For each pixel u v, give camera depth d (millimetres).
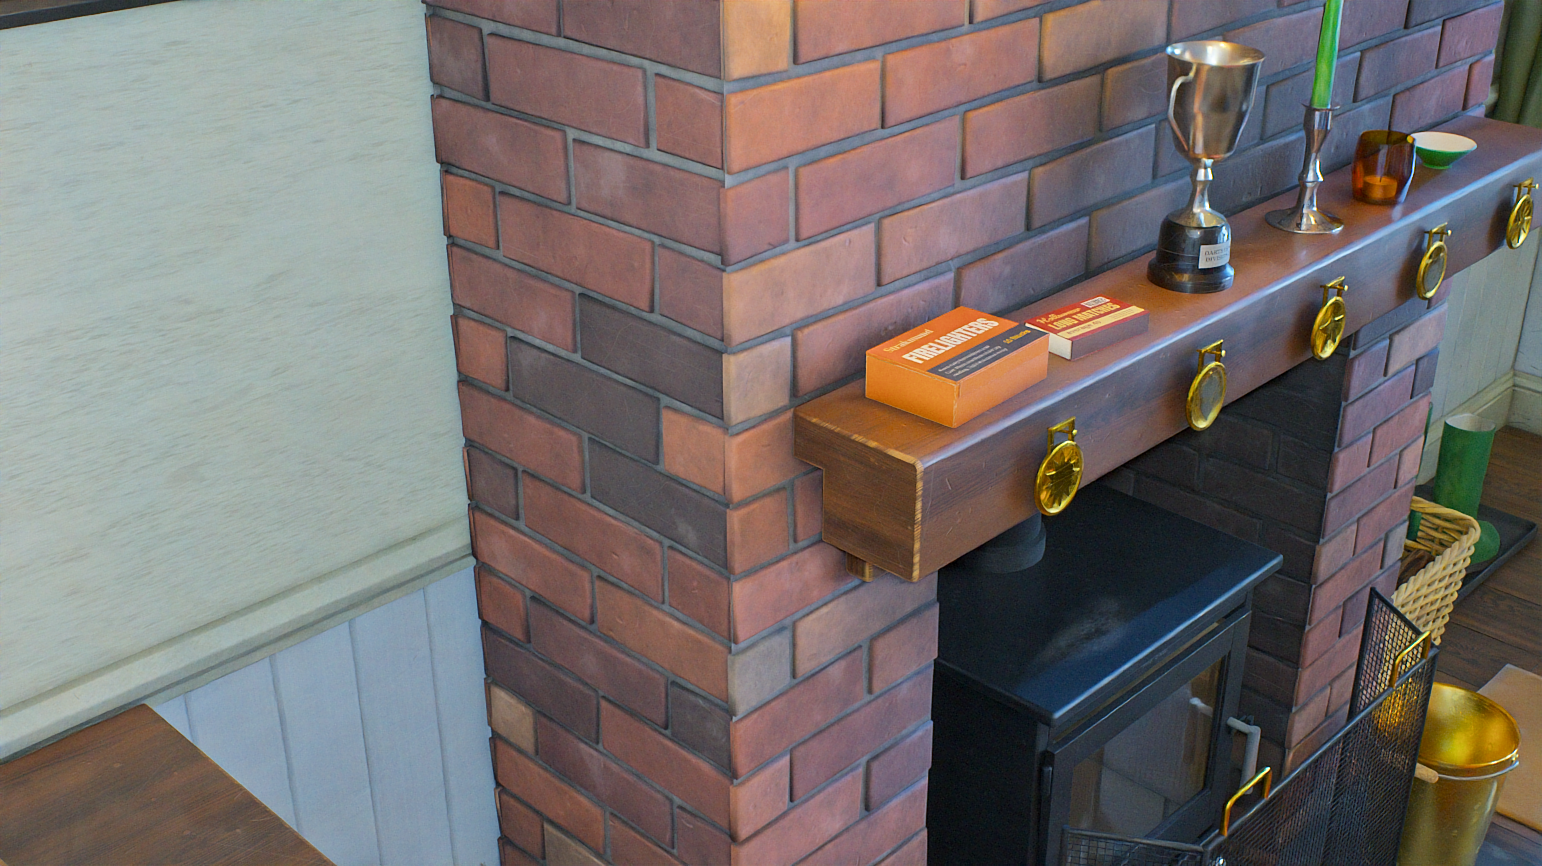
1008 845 2148
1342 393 2407
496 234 1642
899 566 1481
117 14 1427
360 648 1832
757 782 1657
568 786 1883
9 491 1490
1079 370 1593
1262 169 2009
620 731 1761
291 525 1717
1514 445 4142
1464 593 3494
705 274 1435
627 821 1822
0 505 1488
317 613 1745
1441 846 2621
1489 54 2401
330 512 1747
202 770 1534
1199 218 1758
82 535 1554
